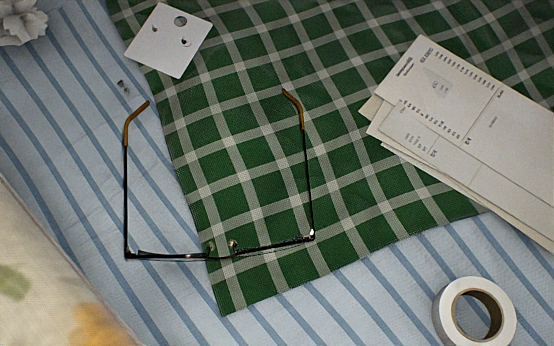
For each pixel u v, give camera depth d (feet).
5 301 0.977
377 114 1.431
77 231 1.331
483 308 1.248
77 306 1.023
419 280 1.277
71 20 1.604
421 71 1.483
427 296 1.261
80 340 0.970
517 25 1.573
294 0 1.618
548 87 1.484
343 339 1.220
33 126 1.467
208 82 1.499
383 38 1.558
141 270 1.292
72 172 1.398
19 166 1.413
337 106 1.465
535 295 1.261
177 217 1.349
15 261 1.031
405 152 1.387
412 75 1.478
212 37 1.564
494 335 1.154
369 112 1.439
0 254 1.030
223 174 1.383
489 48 1.540
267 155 1.406
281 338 1.226
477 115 1.428
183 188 1.367
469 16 1.588
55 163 1.413
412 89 1.460
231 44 1.553
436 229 1.323
